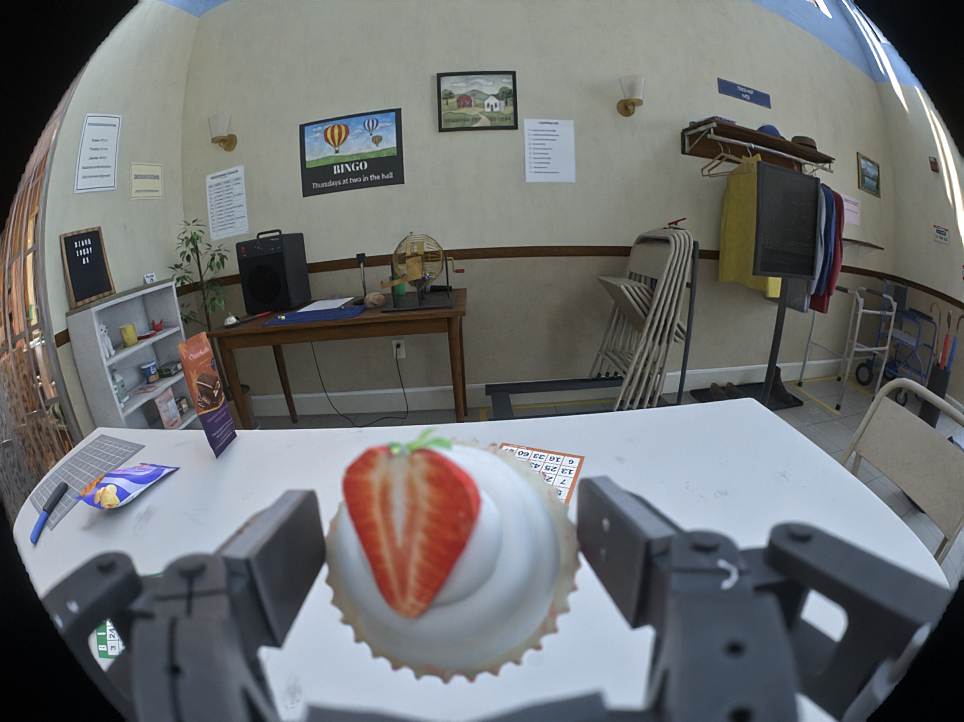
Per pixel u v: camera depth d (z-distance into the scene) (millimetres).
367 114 1669
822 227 1505
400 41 1527
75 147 685
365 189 1822
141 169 1270
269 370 2142
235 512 396
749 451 482
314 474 484
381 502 66
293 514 72
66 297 891
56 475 370
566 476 472
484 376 2252
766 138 1565
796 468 426
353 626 75
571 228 1972
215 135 1467
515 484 93
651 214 1962
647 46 1585
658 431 560
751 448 489
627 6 1479
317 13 1387
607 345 2052
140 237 1383
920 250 1725
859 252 2077
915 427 459
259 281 1632
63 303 874
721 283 2131
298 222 1849
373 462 66
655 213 1960
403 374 2213
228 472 476
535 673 232
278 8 1321
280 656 228
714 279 2119
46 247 693
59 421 1100
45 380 1696
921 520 857
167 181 1524
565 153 1818
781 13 1363
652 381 1720
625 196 1920
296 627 260
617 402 1746
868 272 2142
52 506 284
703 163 1856
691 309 1596
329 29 1445
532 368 2253
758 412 588
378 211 1871
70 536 262
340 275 1977
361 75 1584
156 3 598
